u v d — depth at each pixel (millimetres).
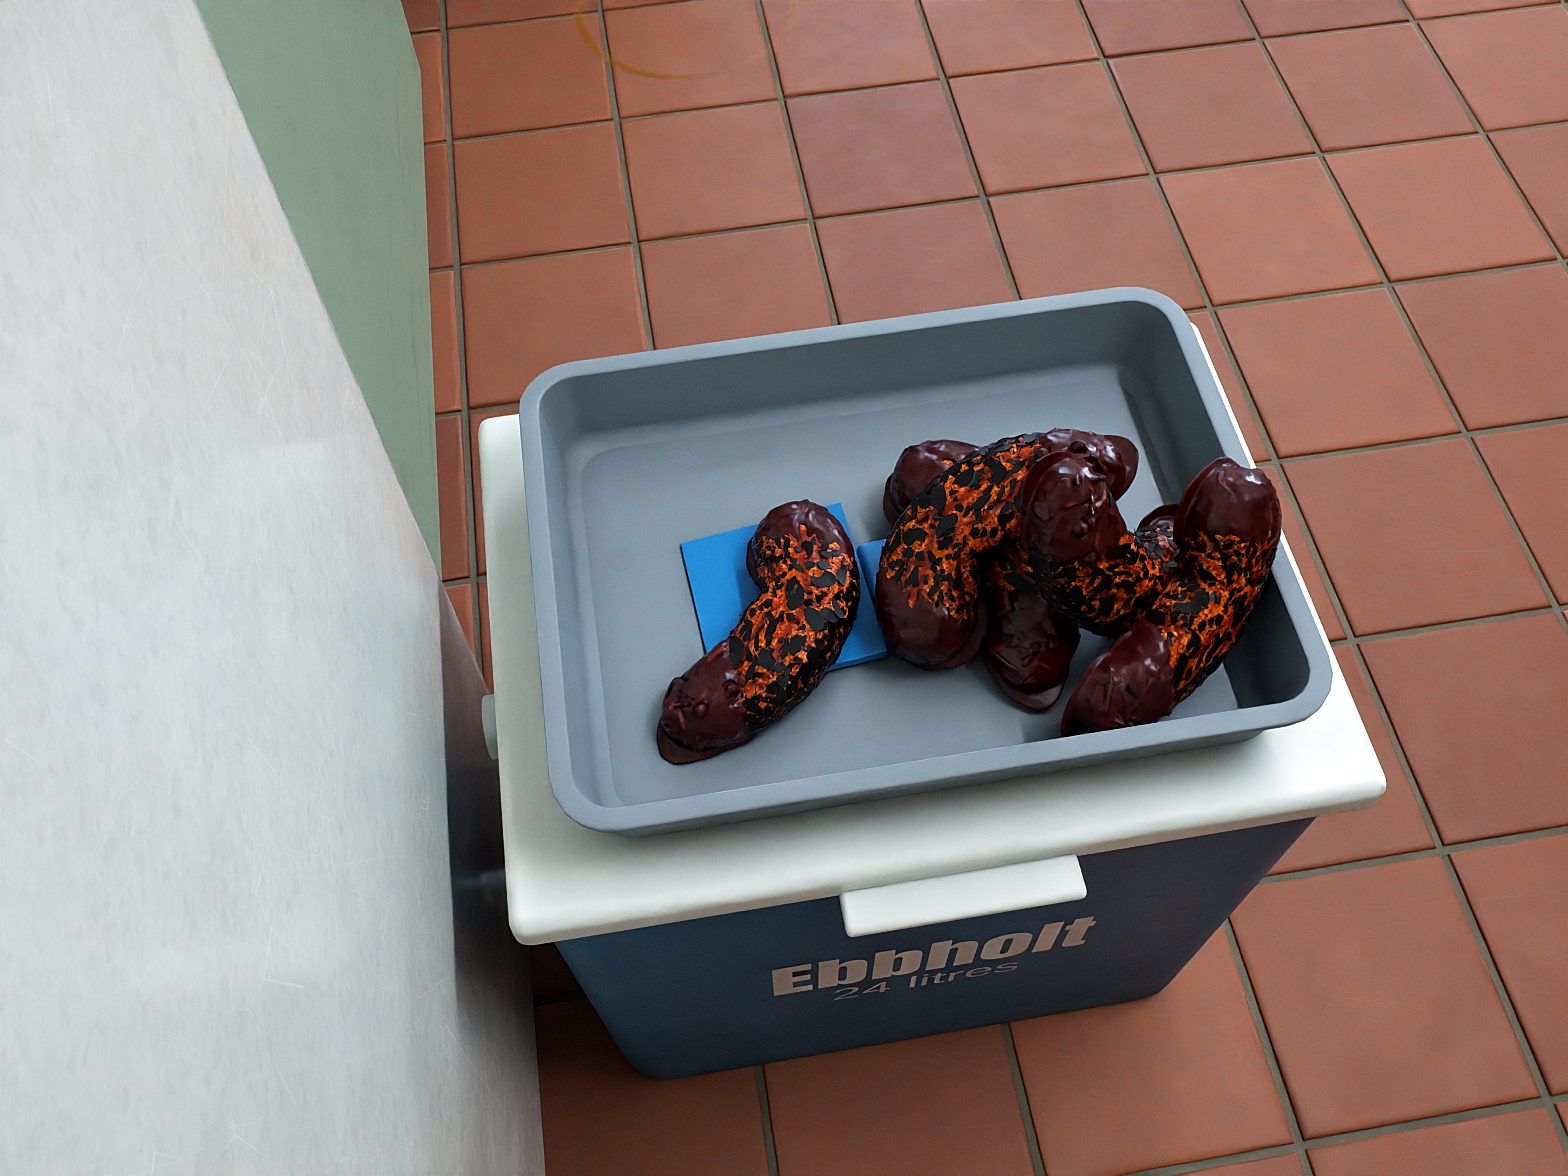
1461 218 1205
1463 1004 861
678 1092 844
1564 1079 836
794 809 570
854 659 607
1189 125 1272
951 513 585
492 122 1293
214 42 600
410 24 1368
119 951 286
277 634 428
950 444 626
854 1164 820
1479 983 867
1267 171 1239
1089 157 1253
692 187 1243
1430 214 1208
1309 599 632
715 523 654
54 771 269
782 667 581
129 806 301
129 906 294
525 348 1150
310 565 477
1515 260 1178
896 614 588
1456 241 1191
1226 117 1277
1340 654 988
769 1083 845
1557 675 976
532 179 1253
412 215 1077
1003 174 1243
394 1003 502
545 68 1330
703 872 569
